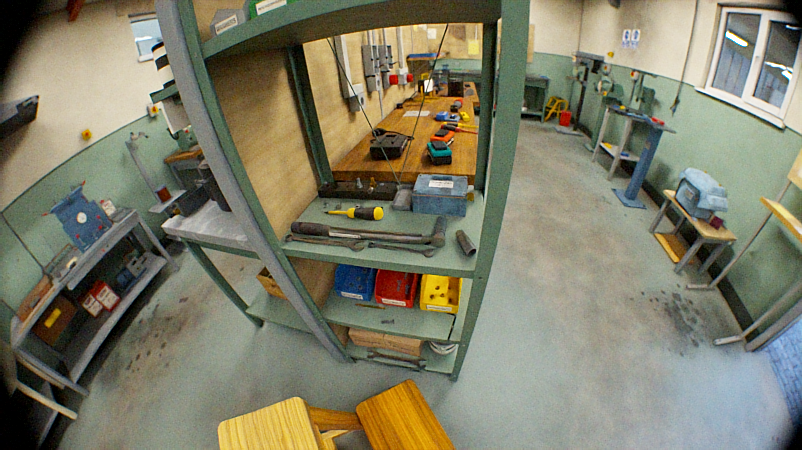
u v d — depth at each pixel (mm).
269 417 493
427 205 673
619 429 727
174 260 1857
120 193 1446
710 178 1079
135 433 657
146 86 1483
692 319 1029
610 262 1541
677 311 1109
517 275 1558
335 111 908
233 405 945
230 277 1678
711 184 1012
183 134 1769
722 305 1012
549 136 3665
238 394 998
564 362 1064
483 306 1403
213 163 447
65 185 884
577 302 1334
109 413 675
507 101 289
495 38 480
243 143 497
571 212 2043
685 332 983
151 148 1721
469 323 663
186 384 986
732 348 760
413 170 868
